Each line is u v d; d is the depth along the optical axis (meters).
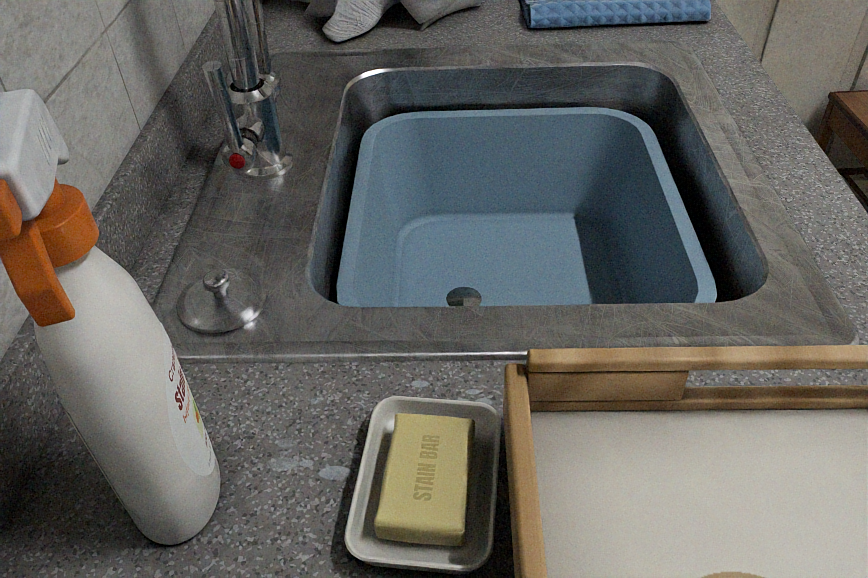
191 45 0.754
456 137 0.851
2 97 0.277
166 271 0.579
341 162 0.740
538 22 0.887
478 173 0.877
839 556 0.354
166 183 0.656
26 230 0.253
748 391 0.420
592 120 0.834
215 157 0.706
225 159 0.602
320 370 0.496
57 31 0.500
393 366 0.496
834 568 0.350
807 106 1.634
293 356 0.503
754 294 0.531
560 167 0.869
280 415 0.469
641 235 0.765
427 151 0.862
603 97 0.844
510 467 0.378
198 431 0.390
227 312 0.529
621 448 0.406
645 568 0.354
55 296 0.267
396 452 0.417
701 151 0.695
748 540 0.362
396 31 0.911
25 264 0.257
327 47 0.884
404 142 0.851
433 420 0.433
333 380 0.489
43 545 0.408
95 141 0.550
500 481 0.426
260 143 0.627
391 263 0.825
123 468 0.349
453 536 0.383
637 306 0.526
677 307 0.524
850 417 0.415
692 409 0.422
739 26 1.509
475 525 0.402
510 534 0.401
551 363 0.398
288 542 0.403
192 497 0.388
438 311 0.531
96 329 0.306
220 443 0.455
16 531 0.415
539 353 0.402
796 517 0.371
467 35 0.893
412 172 0.874
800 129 0.701
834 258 0.560
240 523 0.413
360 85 0.824
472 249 0.864
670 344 0.496
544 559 0.327
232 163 0.601
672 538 0.365
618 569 0.354
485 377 0.486
